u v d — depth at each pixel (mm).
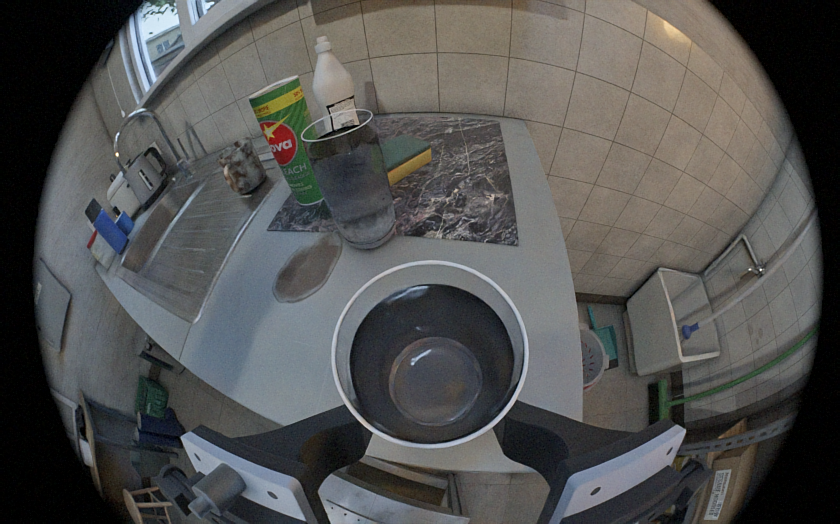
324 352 208
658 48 170
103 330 459
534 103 420
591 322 1015
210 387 931
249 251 285
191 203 412
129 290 272
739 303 408
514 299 227
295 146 240
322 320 226
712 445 211
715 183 348
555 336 204
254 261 274
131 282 280
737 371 340
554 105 409
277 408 178
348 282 248
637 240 681
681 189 442
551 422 74
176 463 596
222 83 369
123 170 227
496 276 242
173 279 278
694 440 453
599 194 580
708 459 198
